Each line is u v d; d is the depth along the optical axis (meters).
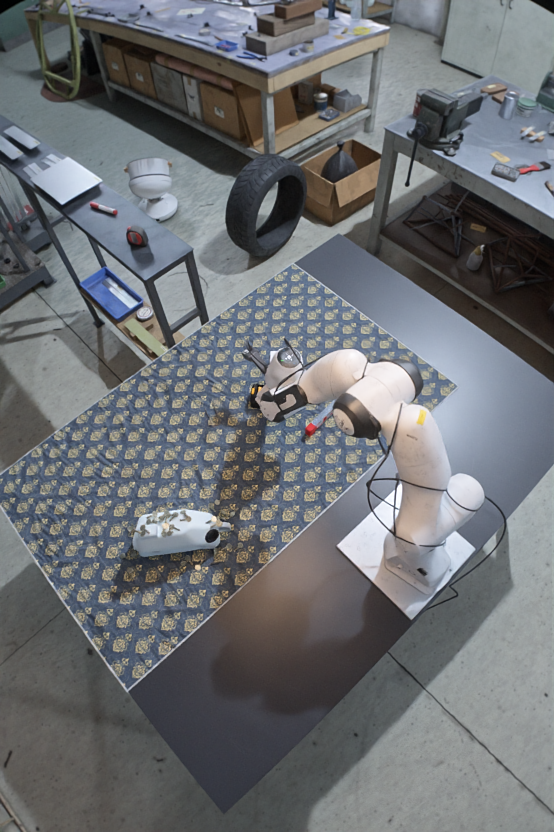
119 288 2.514
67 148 3.732
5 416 2.576
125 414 1.632
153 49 3.382
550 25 3.131
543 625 2.008
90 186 1.747
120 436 1.596
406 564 1.297
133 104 4.005
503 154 2.124
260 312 1.806
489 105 2.340
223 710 1.231
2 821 1.733
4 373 2.706
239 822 1.736
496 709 1.874
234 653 1.292
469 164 2.085
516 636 1.996
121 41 3.488
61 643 2.052
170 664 1.285
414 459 0.942
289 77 2.660
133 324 2.369
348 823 1.721
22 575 2.189
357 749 1.838
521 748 1.802
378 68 3.128
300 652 1.287
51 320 2.866
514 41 3.531
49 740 1.878
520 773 1.761
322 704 1.229
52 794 1.786
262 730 1.207
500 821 1.688
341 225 3.129
